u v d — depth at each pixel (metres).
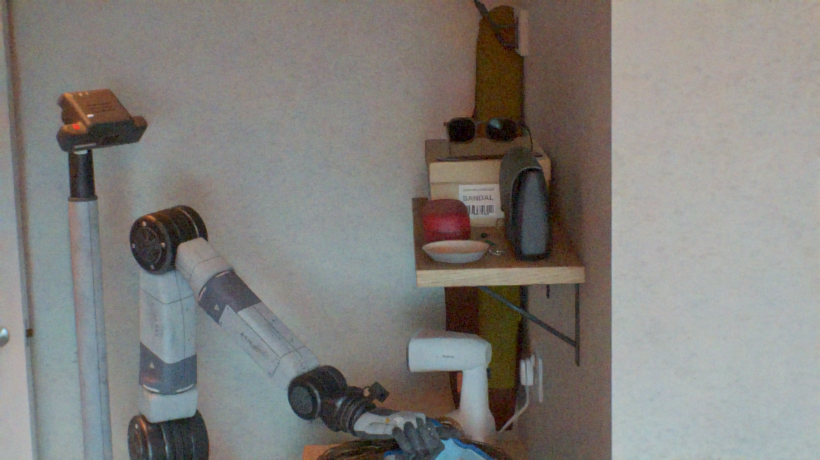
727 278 1.919
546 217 2.215
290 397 2.464
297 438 3.630
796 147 1.891
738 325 1.929
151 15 3.457
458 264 2.219
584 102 2.159
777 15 1.863
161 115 3.496
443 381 3.609
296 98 3.492
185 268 2.551
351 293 3.571
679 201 1.902
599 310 2.049
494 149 2.644
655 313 1.926
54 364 3.595
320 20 3.462
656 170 1.895
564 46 2.402
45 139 3.504
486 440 2.871
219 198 3.530
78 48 3.469
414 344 2.862
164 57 3.474
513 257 2.260
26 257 3.550
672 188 1.899
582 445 2.289
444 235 2.321
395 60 3.479
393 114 3.500
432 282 2.188
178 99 3.490
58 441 3.627
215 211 3.535
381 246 3.552
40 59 3.472
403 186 3.528
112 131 2.697
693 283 1.920
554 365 2.694
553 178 2.629
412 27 3.466
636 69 1.873
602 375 2.034
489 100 3.199
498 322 3.244
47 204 3.530
